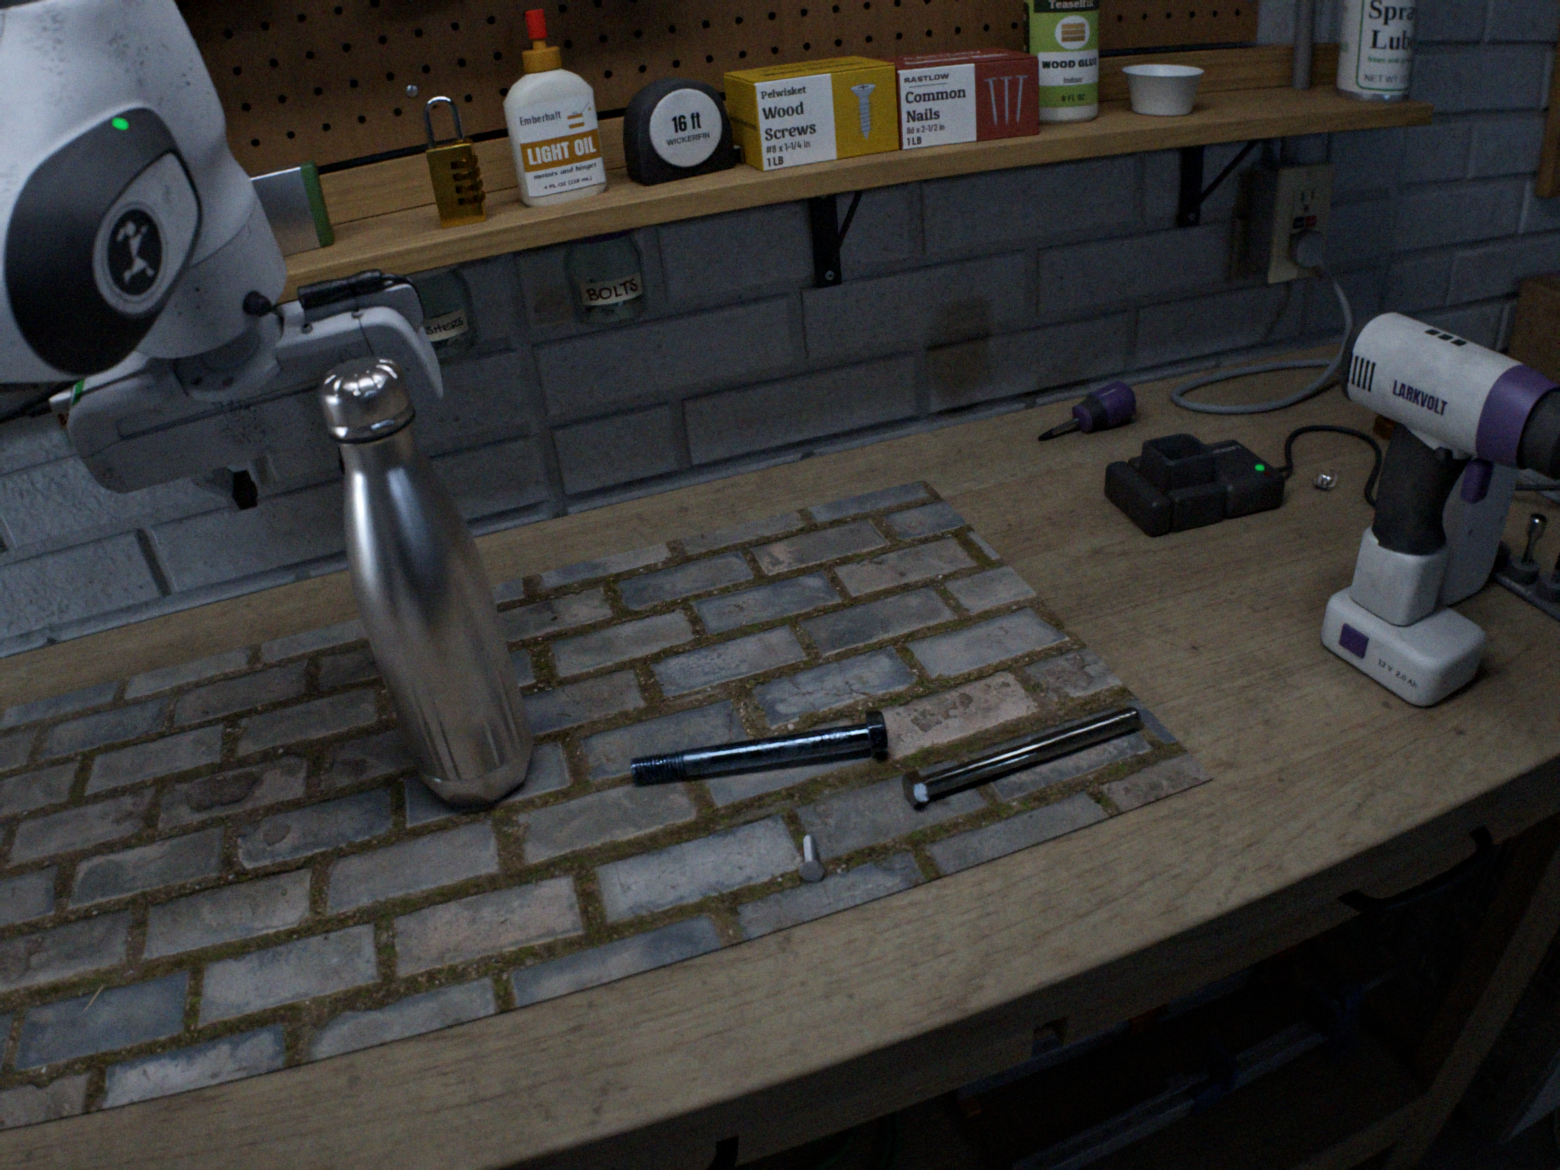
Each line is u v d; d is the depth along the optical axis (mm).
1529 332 1159
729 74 736
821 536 840
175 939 544
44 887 580
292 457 833
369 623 548
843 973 503
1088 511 839
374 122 709
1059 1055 1092
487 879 571
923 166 737
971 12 799
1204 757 599
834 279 900
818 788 609
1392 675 618
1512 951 887
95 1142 439
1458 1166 1148
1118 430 952
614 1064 471
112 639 813
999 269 949
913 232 911
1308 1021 1064
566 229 684
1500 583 702
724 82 748
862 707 665
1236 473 810
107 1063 475
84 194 339
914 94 730
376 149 719
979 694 665
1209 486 796
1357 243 1061
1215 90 900
